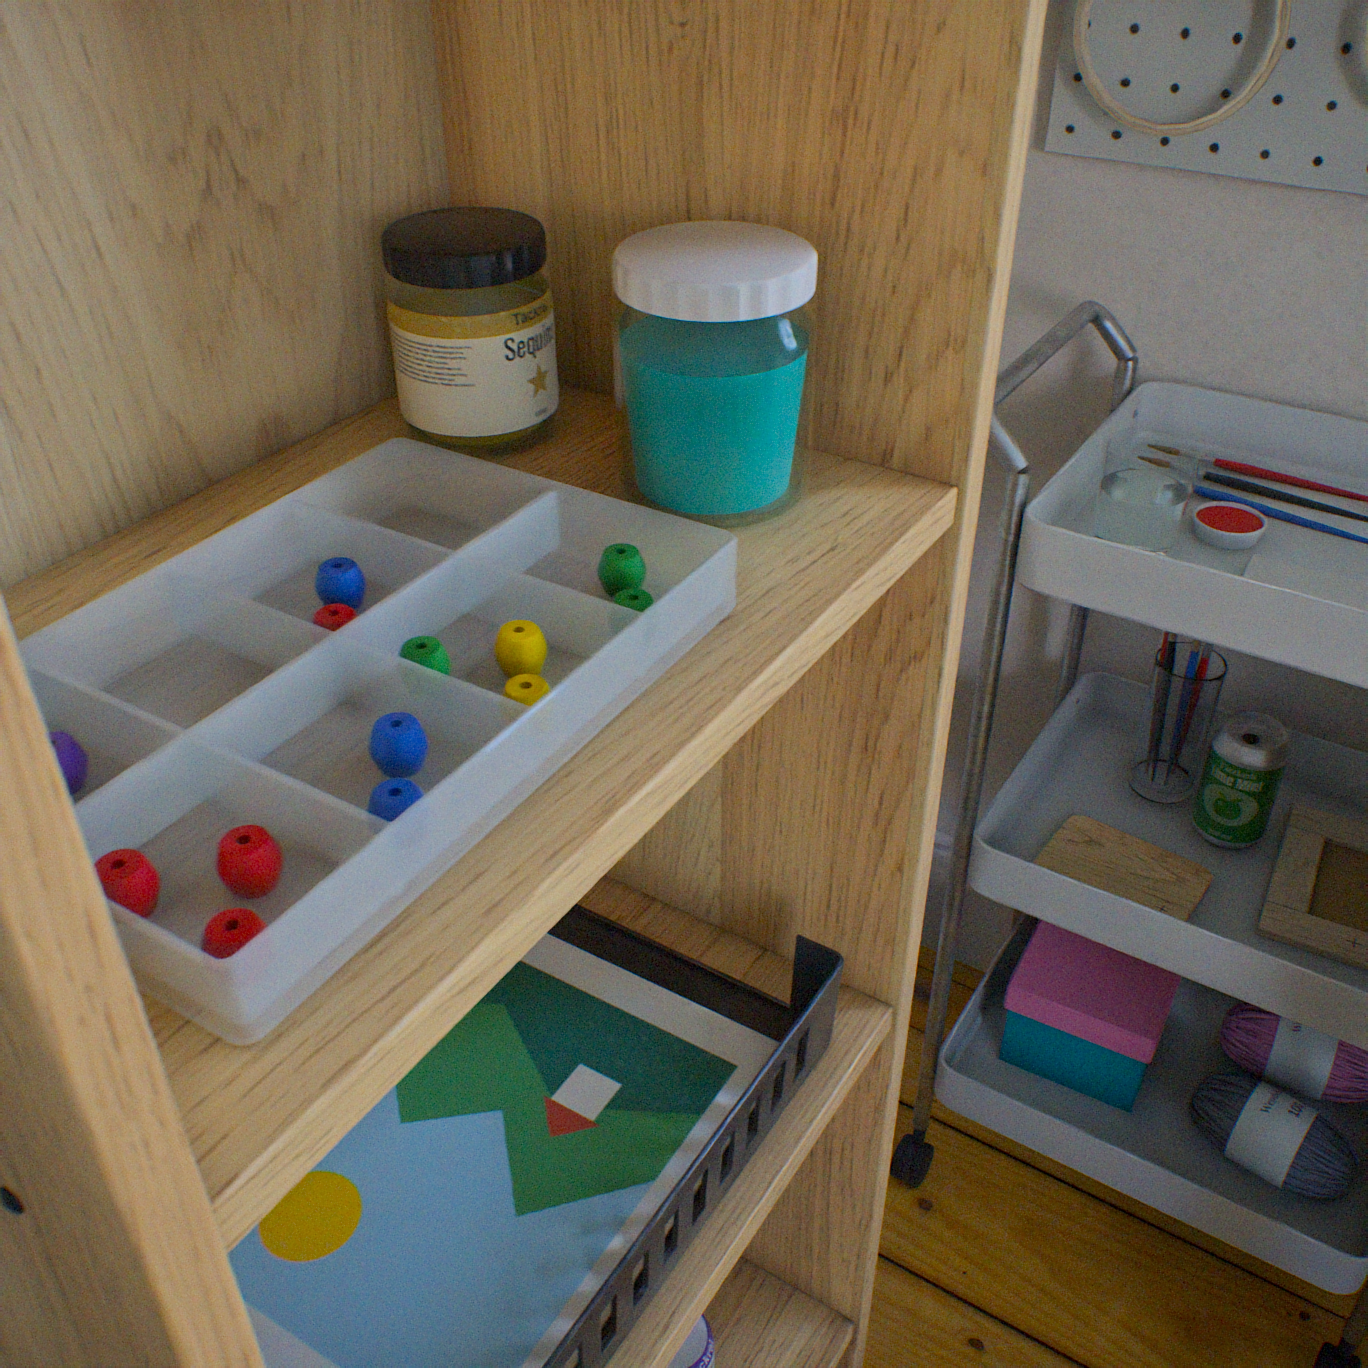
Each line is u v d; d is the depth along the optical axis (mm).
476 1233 636
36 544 513
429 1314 604
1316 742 1316
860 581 508
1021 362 1072
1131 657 1432
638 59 553
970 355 538
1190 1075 1426
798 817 722
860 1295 919
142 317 522
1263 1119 1291
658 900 823
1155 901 1201
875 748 668
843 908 738
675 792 427
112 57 479
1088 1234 1453
